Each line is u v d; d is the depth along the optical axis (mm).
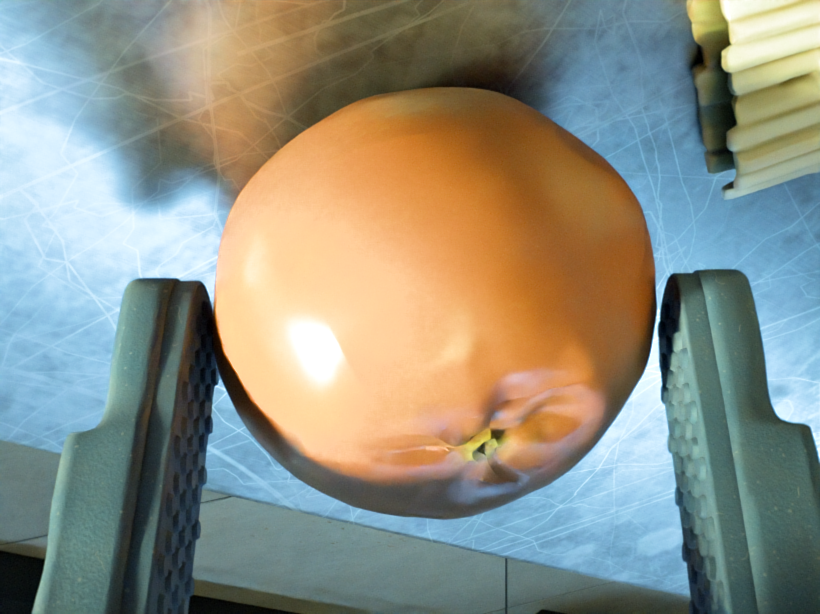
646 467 268
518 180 145
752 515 137
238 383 157
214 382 174
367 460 151
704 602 144
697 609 148
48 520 1766
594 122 186
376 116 151
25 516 1746
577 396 154
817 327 242
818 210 215
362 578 2098
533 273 143
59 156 168
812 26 168
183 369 155
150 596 135
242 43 161
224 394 216
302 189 148
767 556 134
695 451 148
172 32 157
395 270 140
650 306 161
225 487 237
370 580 2110
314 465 154
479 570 2172
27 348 195
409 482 156
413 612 2238
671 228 209
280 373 148
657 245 212
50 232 178
